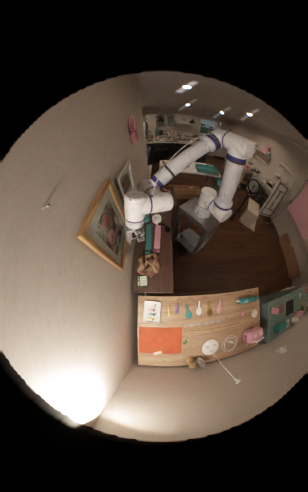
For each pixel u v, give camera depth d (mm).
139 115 519
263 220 2083
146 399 231
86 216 284
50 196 144
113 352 400
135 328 865
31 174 65
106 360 317
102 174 349
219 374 393
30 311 91
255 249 1765
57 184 153
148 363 601
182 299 803
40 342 83
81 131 126
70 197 215
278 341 427
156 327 725
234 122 1530
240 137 213
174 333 703
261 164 1745
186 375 464
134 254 961
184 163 423
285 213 1529
